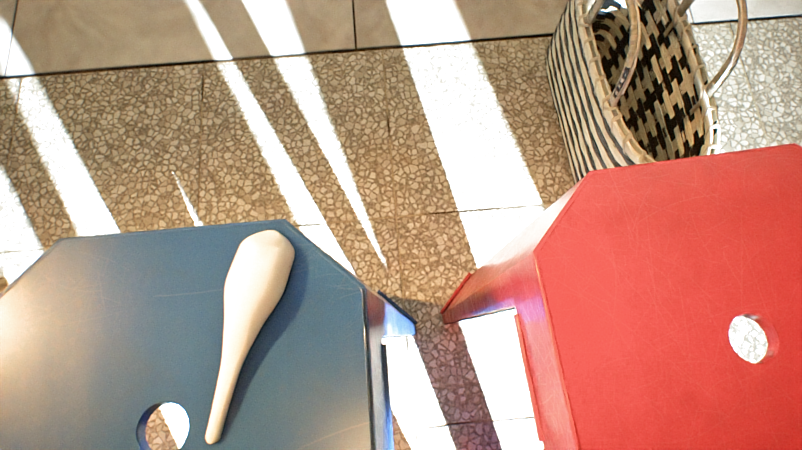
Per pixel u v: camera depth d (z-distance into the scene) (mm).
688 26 720
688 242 381
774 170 399
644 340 360
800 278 373
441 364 799
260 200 881
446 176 895
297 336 360
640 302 368
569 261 377
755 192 393
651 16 796
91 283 371
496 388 789
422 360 801
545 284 371
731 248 380
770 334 367
